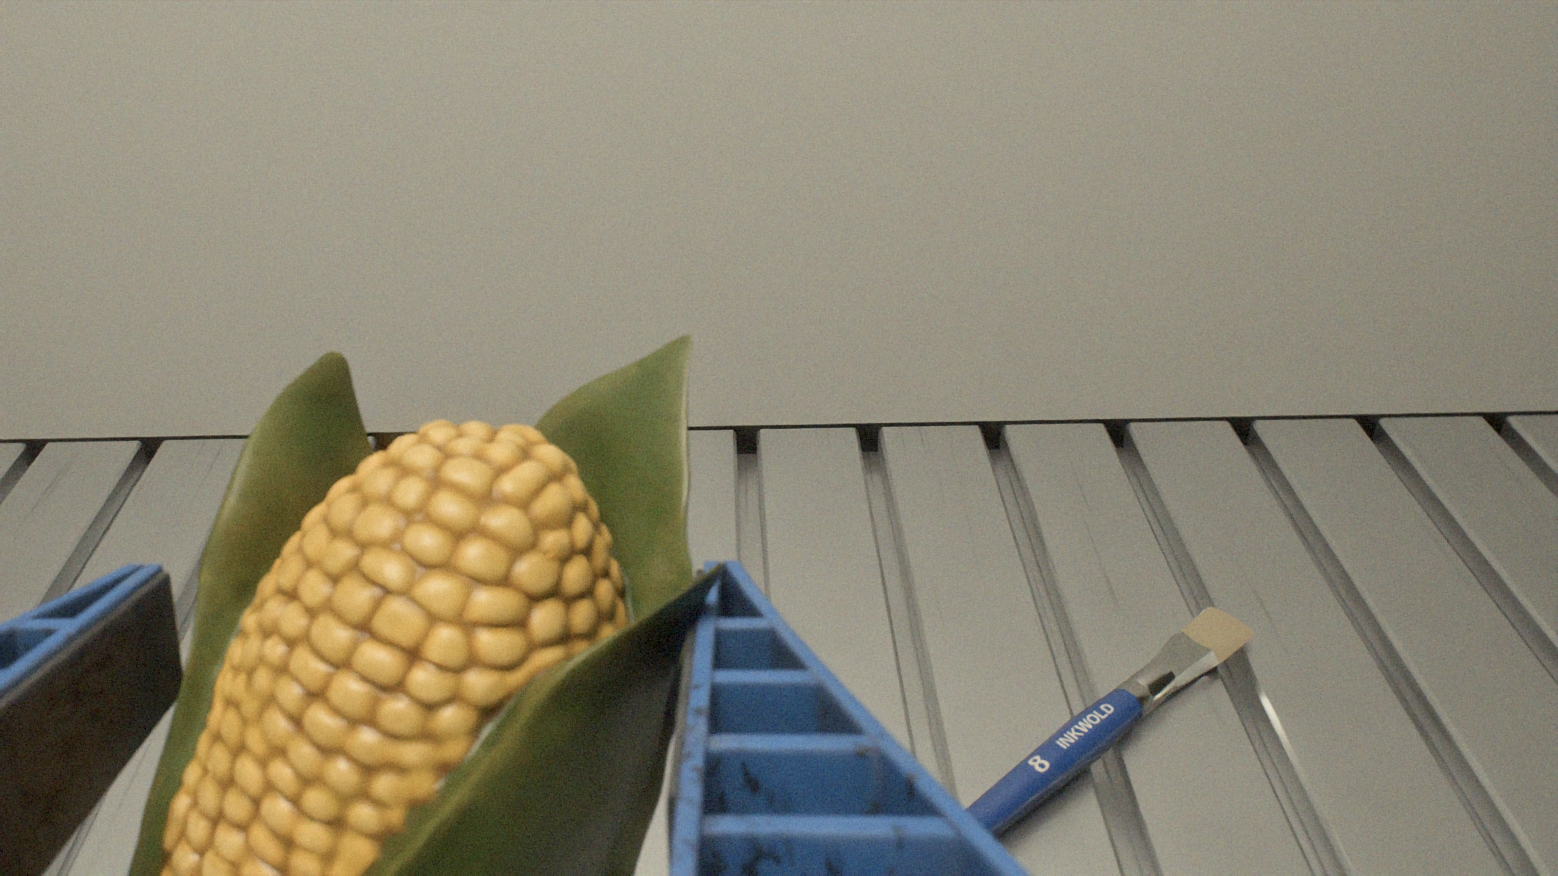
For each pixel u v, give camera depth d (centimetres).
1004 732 37.8
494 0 43.5
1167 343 49.3
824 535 45.9
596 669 12.6
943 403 51.0
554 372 50.9
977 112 44.9
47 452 52.6
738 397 51.2
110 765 14.0
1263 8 42.7
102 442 53.1
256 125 46.1
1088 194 46.3
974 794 36.0
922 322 49.2
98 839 36.1
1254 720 39.1
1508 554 43.4
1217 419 74.1
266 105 45.7
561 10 43.6
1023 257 47.6
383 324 50.0
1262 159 45.4
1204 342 49.2
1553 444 48.5
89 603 14.7
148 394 52.1
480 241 48.1
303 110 45.7
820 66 44.2
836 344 49.8
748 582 14.2
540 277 48.8
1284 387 50.1
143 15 44.2
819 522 46.5
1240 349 49.3
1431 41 43.1
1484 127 44.5
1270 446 49.2
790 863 9.4
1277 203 46.2
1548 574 42.5
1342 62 43.5
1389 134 44.8
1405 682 39.6
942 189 46.4
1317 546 45.3
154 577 15.3
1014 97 44.6
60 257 49.0
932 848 9.3
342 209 47.6
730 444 50.9
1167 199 46.3
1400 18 42.7
